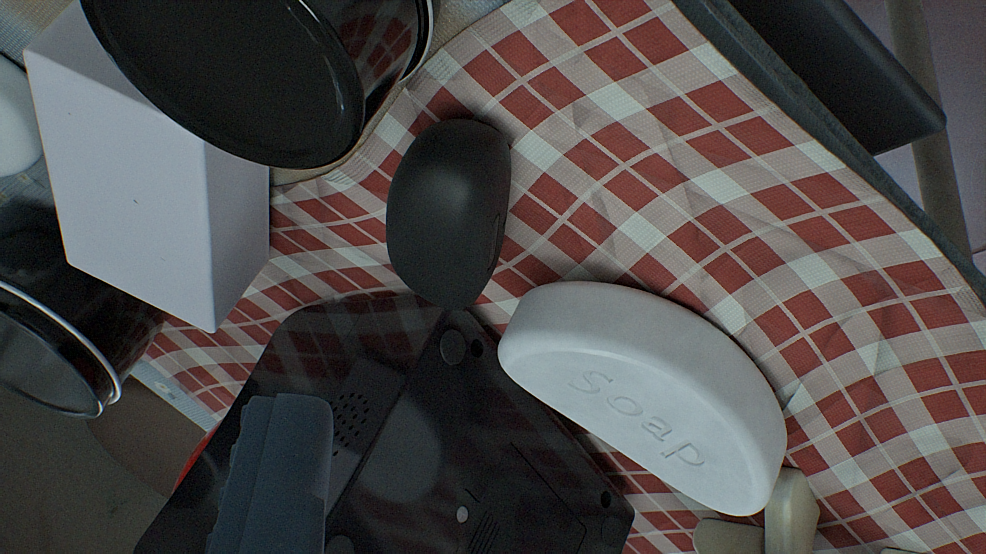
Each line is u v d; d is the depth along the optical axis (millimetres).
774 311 396
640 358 396
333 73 324
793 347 406
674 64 337
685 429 413
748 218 370
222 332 555
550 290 408
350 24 318
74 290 516
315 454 173
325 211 453
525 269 432
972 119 1477
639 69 344
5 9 444
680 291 408
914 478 431
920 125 407
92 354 519
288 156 358
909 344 382
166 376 609
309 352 474
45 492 2236
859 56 397
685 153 360
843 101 412
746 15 402
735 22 352
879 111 409
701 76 337
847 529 471
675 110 349
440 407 439
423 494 431
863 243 358
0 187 539
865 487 447
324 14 312
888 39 1441
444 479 438
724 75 333
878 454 429
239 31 328
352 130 337
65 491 2255
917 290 364
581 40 344
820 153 340
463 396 447
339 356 462
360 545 411
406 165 374
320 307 492
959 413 396
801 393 422
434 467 435
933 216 762
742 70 343
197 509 446
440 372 440
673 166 367
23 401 2248
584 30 341
